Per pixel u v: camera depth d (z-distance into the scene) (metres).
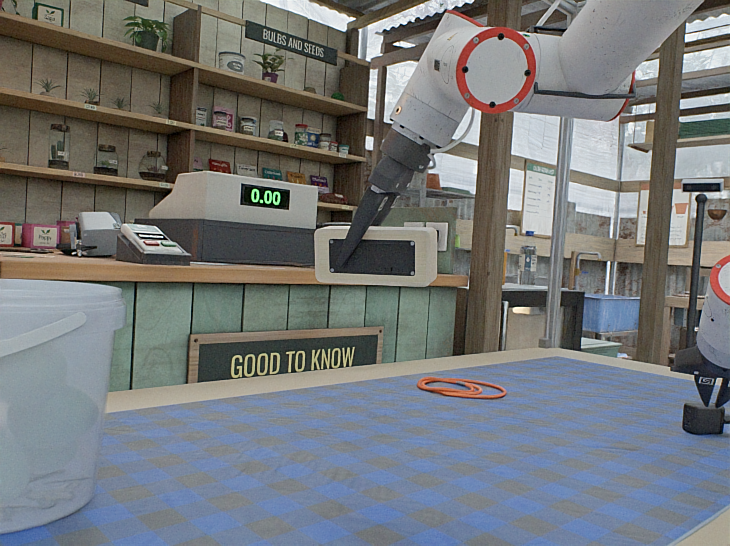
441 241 1.873
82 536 0.521
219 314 1.340
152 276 1.205
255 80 3.290
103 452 0.726
